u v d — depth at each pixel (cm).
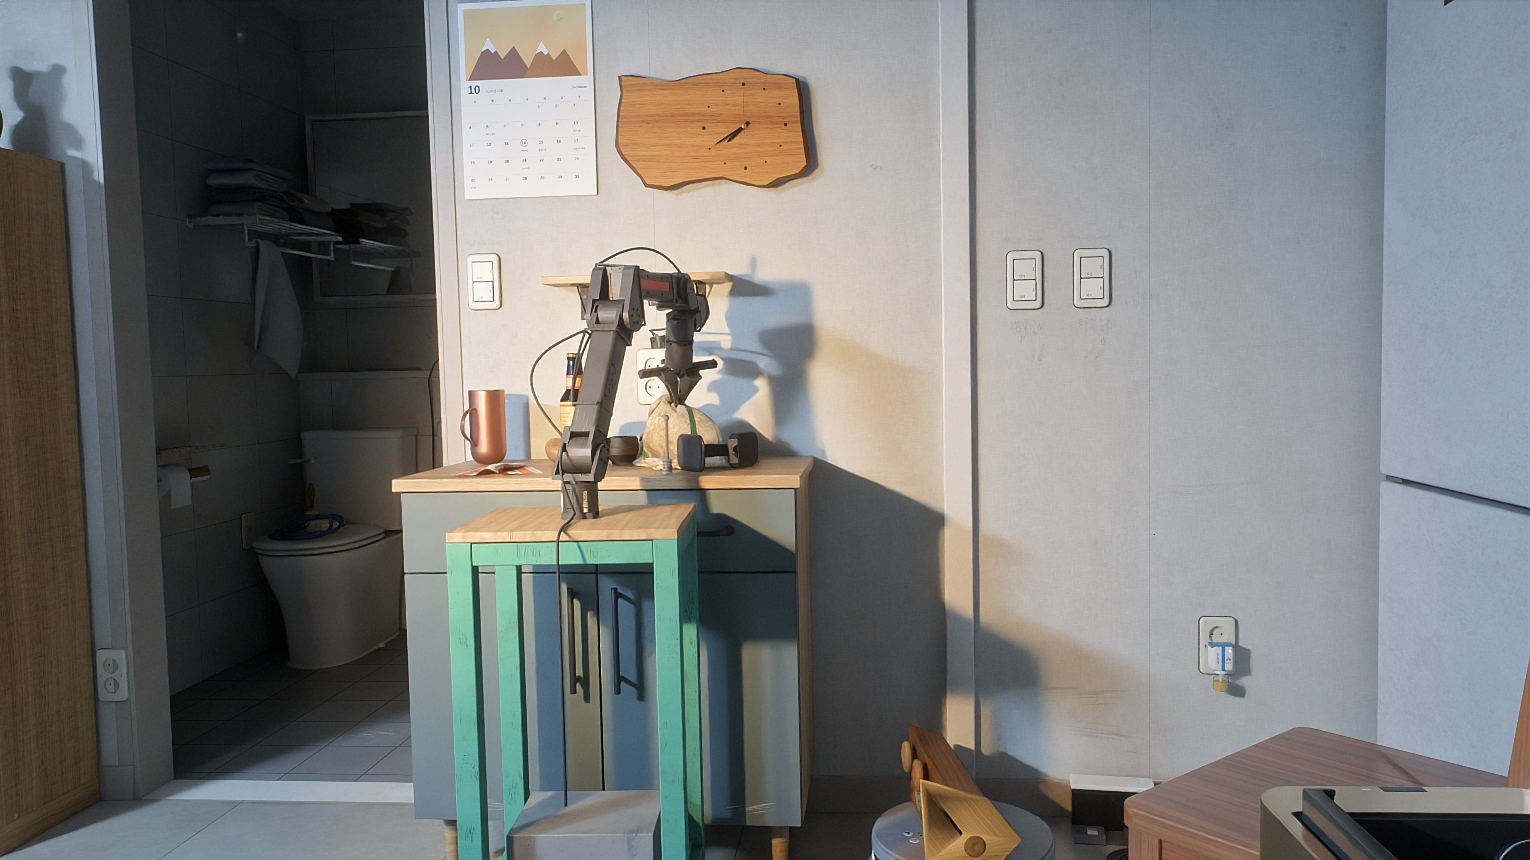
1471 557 195.0
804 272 244.6
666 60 244.5
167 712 278.6
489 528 176.9
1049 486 242.5
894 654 248.3
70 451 259.9
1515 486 181.2
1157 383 238.8
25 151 260.5
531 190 248.7
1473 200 192.6
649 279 205.8
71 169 259.7
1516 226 179.8
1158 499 240.4
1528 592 178.1
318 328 446.2
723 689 211.1
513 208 250.1
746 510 208.4
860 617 248.5
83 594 263.4
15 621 242.9
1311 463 236.8
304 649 380.7
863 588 248.0
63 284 258.5
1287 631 239.6
